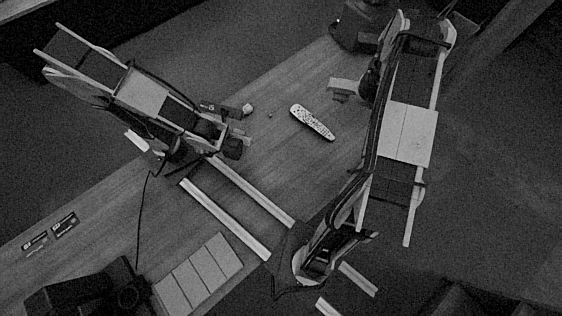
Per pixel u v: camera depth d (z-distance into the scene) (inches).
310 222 61.66
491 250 58.94
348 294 55.44
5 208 63.33
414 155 9.34
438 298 53.62
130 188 28.56
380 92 9.27
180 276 24.80
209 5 93.16
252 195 26.98
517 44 84.80
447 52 10.12
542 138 70.61
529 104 75.16
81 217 27.29
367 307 54.44
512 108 74.62
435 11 91.39
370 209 9.15
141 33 87.55
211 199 28.02
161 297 24.08
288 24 89.03
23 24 63.58
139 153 69.25
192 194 27.05
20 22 62.89
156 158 27.86
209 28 88.39
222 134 19.88
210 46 84.99
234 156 20.46
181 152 26.79
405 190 9.24
